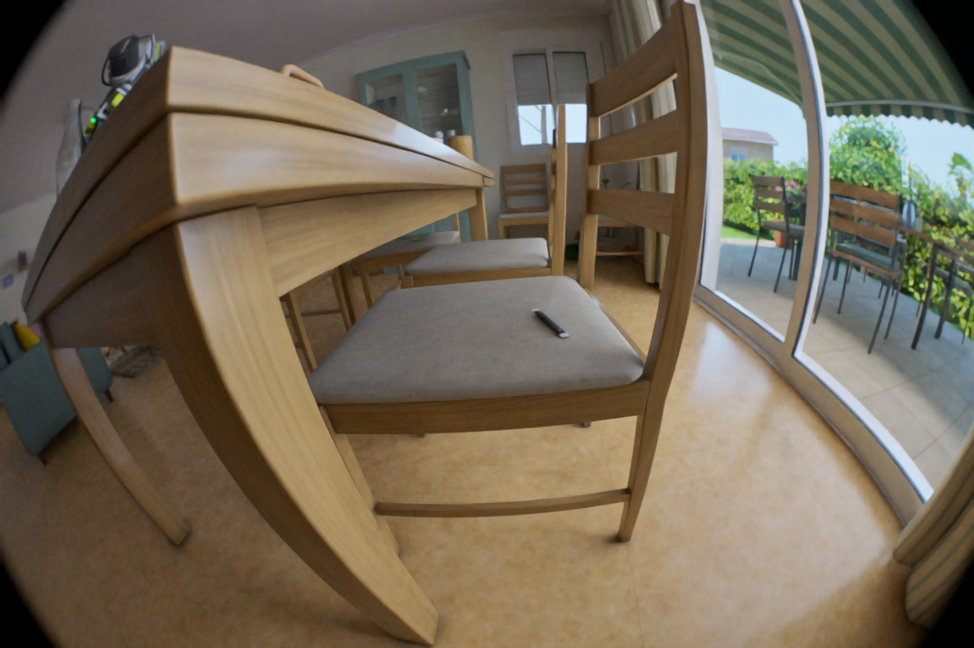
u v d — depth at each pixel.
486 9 2.033
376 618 0.323
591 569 0.511
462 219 2.692
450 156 0.515
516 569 0.536
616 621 0.397
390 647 0.380
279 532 0.223
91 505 0.451
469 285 0.712
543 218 2.485
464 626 0.427
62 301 0.175
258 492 0.193
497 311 0.554
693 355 1.185
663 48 0.274
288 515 0.201
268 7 1.220
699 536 0.515
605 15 2.002
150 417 1.011
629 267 2.499
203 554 0.487
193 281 0.123
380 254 1.424
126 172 0.070
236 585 0.439
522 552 0.571
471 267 0.958
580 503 0.486
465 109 2.321
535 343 0.432
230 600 0.398
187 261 0.118
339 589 0.276
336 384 0.388
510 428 0.405
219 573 0.453
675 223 0.311
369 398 0.383
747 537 0.468
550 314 0.520
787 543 0.407
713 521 0.537
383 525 0.532
